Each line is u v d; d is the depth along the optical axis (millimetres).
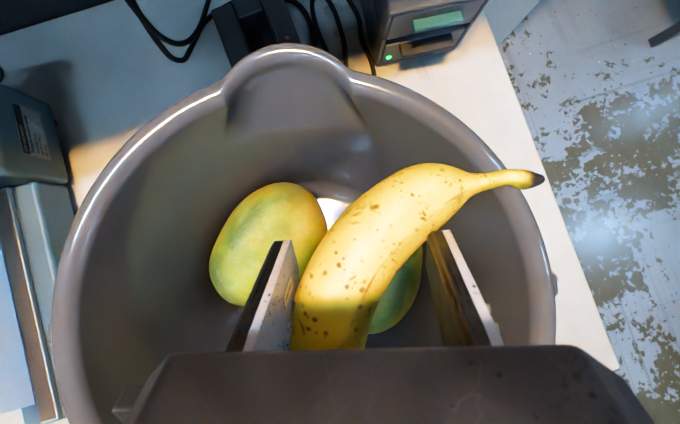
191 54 481
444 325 106
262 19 446
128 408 79
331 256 123
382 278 123
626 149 1383
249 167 335
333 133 296
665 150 1382
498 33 1238
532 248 218
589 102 1397
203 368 71
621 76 1405
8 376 383
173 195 277
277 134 293
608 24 1422
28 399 381
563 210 1365
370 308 123
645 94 1400
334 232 128
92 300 227
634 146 1383
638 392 1312
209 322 360
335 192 455
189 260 339
